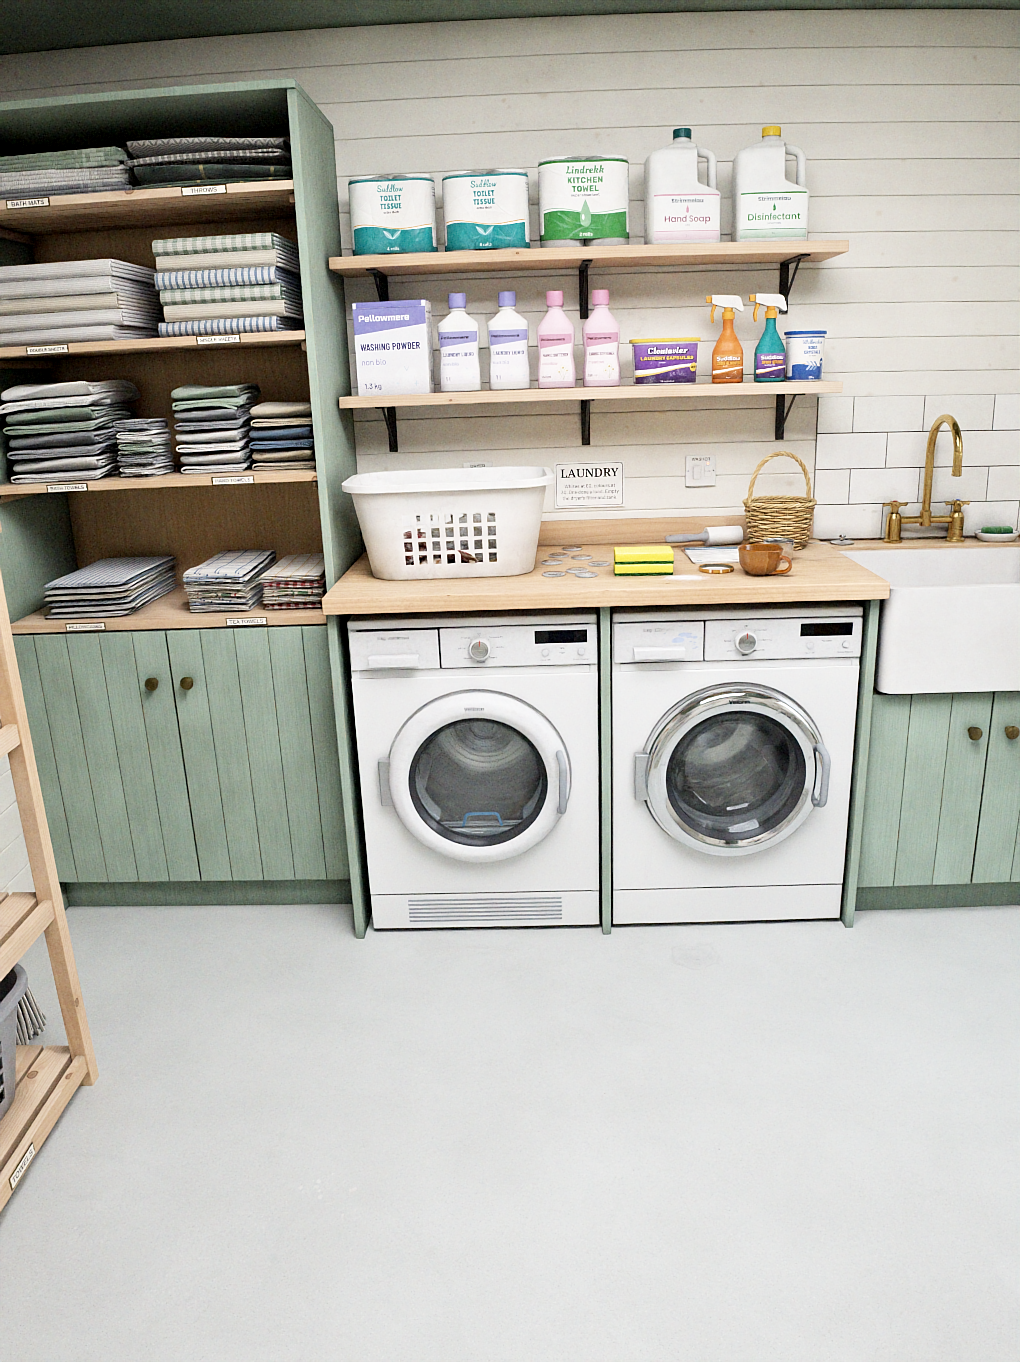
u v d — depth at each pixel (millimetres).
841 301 2683
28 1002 2209
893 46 2491
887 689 2370
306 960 2521
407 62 2530
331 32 2512
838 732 2435
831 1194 1732
